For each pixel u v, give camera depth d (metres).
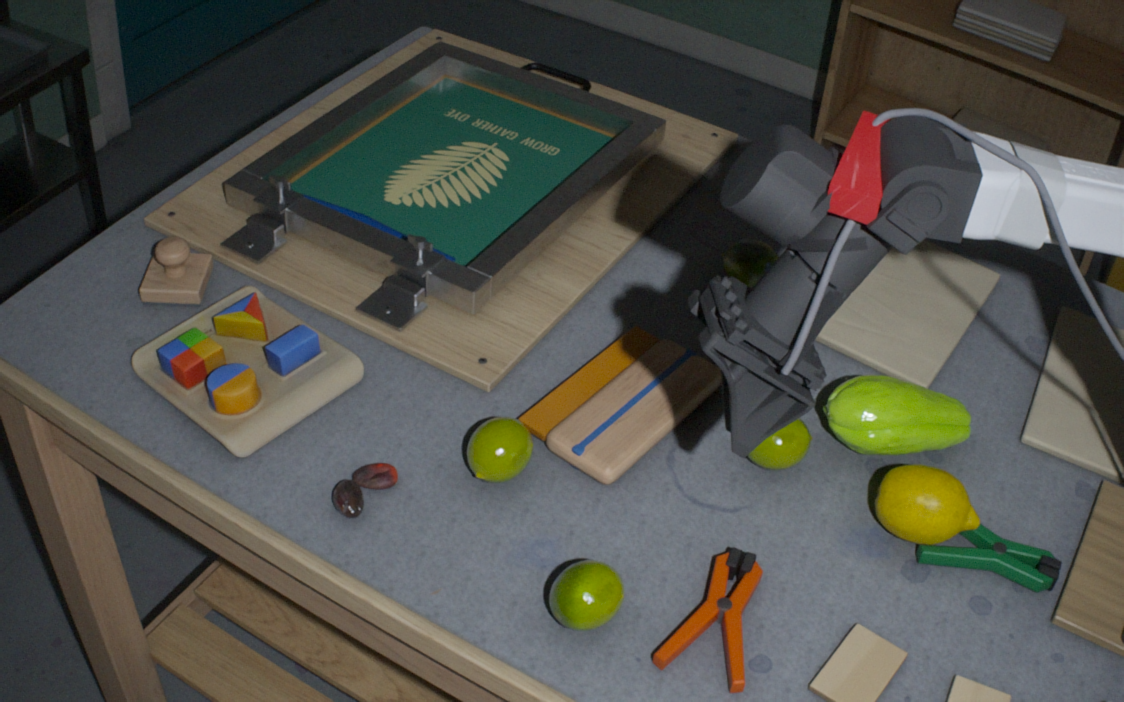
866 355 1.309
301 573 1.097
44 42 2.478
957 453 1.223
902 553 1.119
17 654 1.947
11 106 2.392
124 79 3.091
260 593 1.801
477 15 3.779
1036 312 1.409
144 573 2.107
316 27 3.669
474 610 1.045
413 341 1.278
